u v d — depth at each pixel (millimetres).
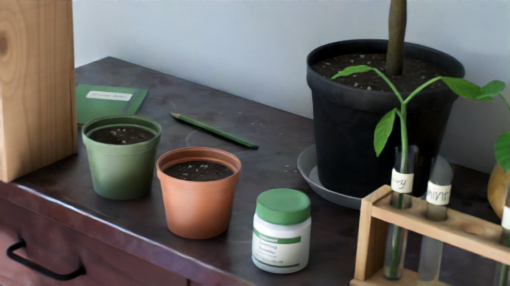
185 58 1610
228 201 1155
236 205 1236
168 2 1593
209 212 1144
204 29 1568
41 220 1325
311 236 1177
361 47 1319
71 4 1263
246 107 1509
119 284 1275
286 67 1500
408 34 1365
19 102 1242
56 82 1281
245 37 1527
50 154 1310
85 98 1494
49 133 1298
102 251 1274
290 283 1086
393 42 1222
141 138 1254
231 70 1563
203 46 1580
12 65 1217
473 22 1305
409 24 1359
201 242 1155
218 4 1537
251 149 1380
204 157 1201
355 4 1397
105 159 1209
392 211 1023
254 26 1510
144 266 1237
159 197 1247
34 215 1331
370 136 1194
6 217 1368
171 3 1590
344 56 1310
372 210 1035
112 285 1284
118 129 1263
